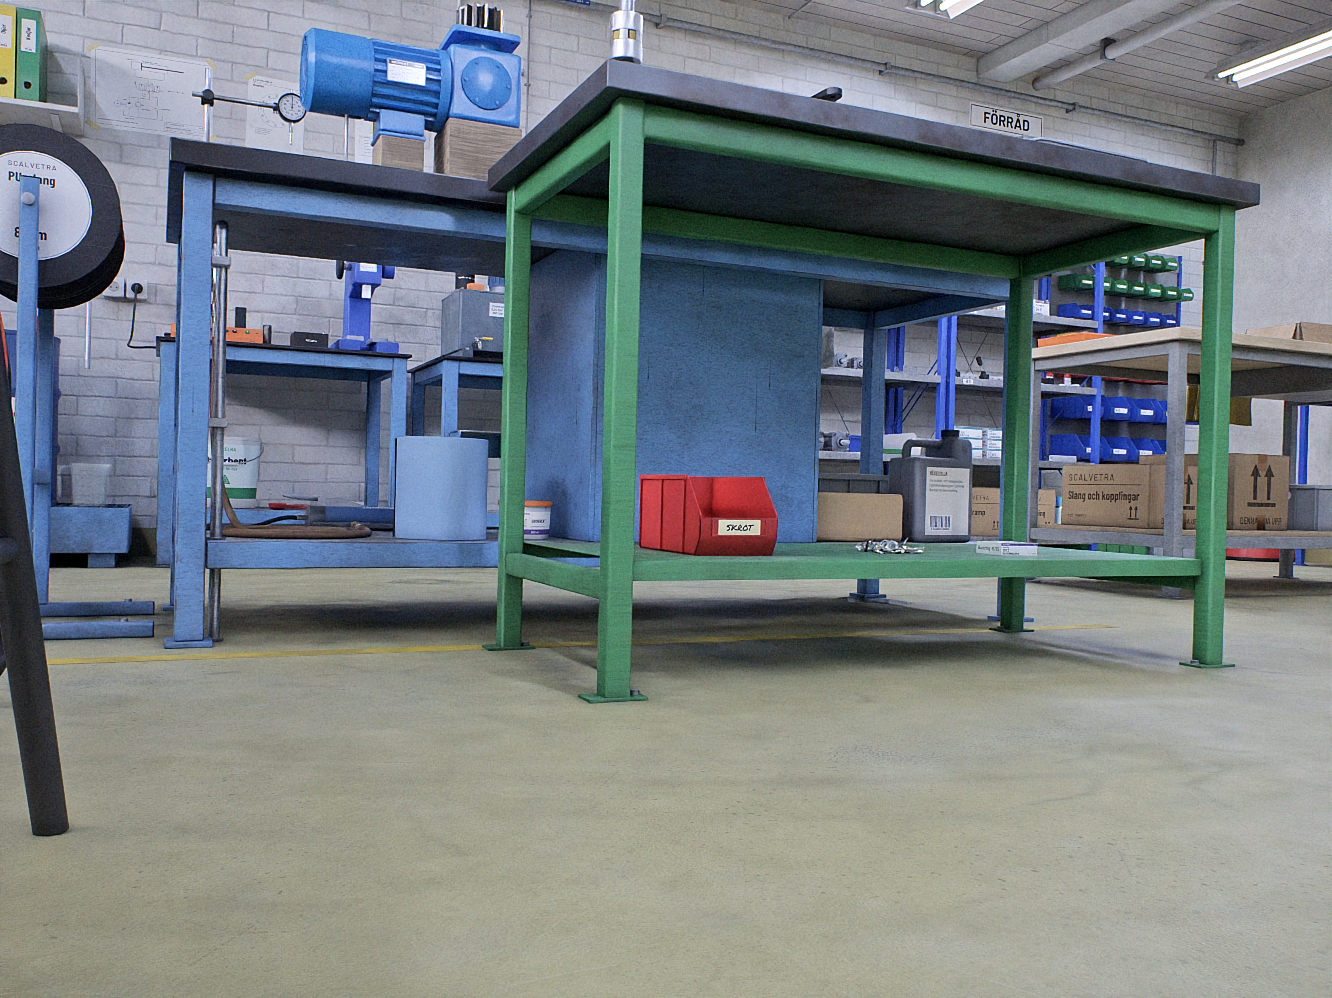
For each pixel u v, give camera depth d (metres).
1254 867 0.944
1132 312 6.294
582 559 2.338
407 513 2.300
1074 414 6.011
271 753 1.252
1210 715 1.620
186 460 2.022
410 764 1.219
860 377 5.384
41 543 2.393
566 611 2.774
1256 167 6.624
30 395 2.047
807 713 1.559
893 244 2.435
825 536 2.695
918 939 0.772
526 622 2.528
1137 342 3.702
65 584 3.139
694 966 0.719
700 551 1.804
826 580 3.995
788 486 2.583
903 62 5.755
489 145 2.263
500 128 2.271
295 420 4.578
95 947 0.725
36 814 0.942
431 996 0.667
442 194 2.166
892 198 2.112
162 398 3.814
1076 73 5.843
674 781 1.176
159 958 0.711
